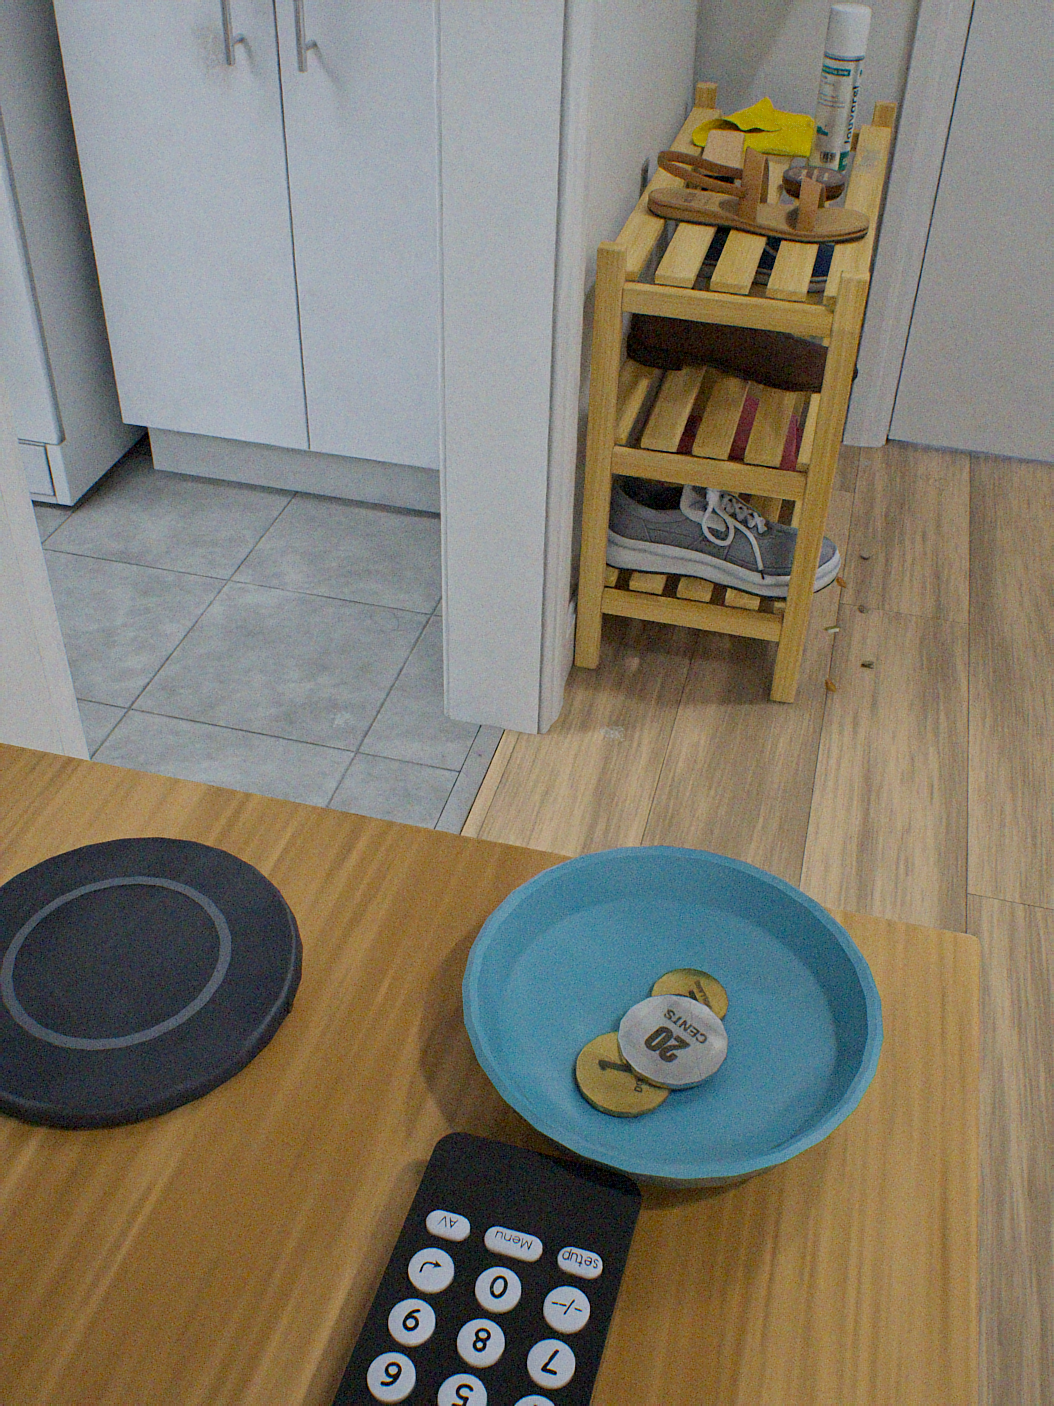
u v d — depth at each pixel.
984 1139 1.264
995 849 1.565
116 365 2.004
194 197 1.814
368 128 1.702
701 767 1.662
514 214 1.311
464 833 1.562
